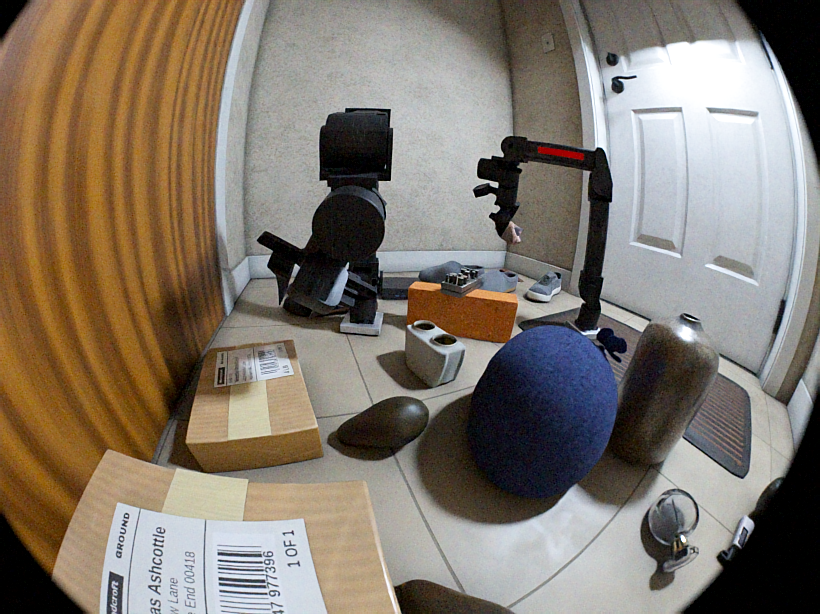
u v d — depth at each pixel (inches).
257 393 10.45
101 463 2.31
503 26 34.83
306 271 9.02
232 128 23.57
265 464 8.47
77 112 2.90
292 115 31.42
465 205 43.89
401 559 5.10
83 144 3.79
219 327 20.66
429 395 14.42
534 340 9.51
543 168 37.42
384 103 34.74
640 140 20.74
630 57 15.97
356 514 3.44
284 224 35.79
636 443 6.45
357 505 3.65
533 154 20.63
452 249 45.51
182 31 7.14
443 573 4.40
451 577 4.19
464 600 2.64
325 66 30.23
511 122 42.04
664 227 19.92
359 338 21.11
